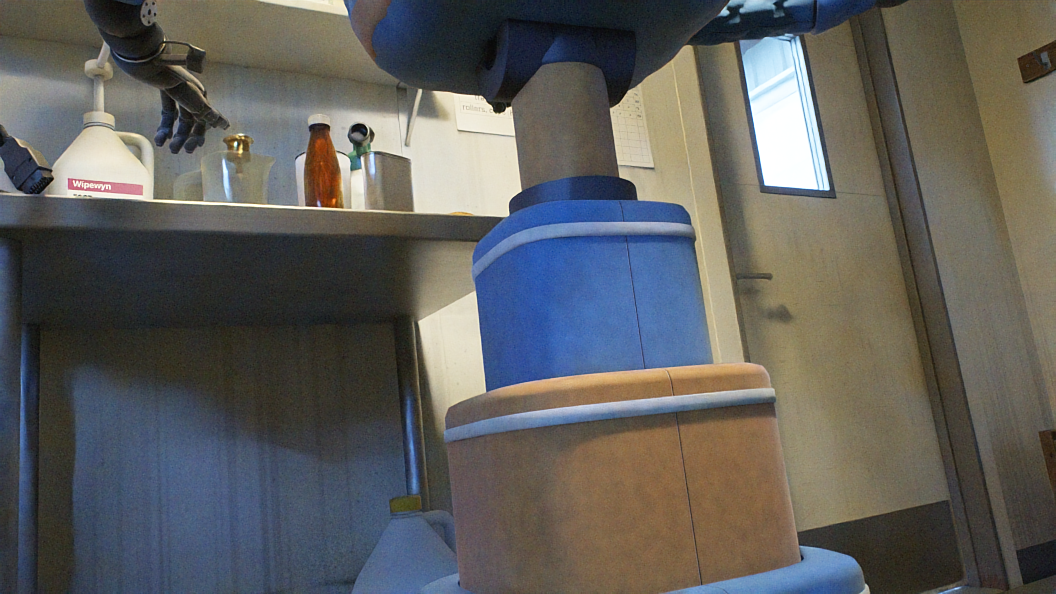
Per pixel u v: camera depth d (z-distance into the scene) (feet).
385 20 2.582
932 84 9.449
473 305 5.833
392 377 5.409
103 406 4.542
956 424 8.372
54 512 4.314
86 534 4.361
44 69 4.800
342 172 4.246
